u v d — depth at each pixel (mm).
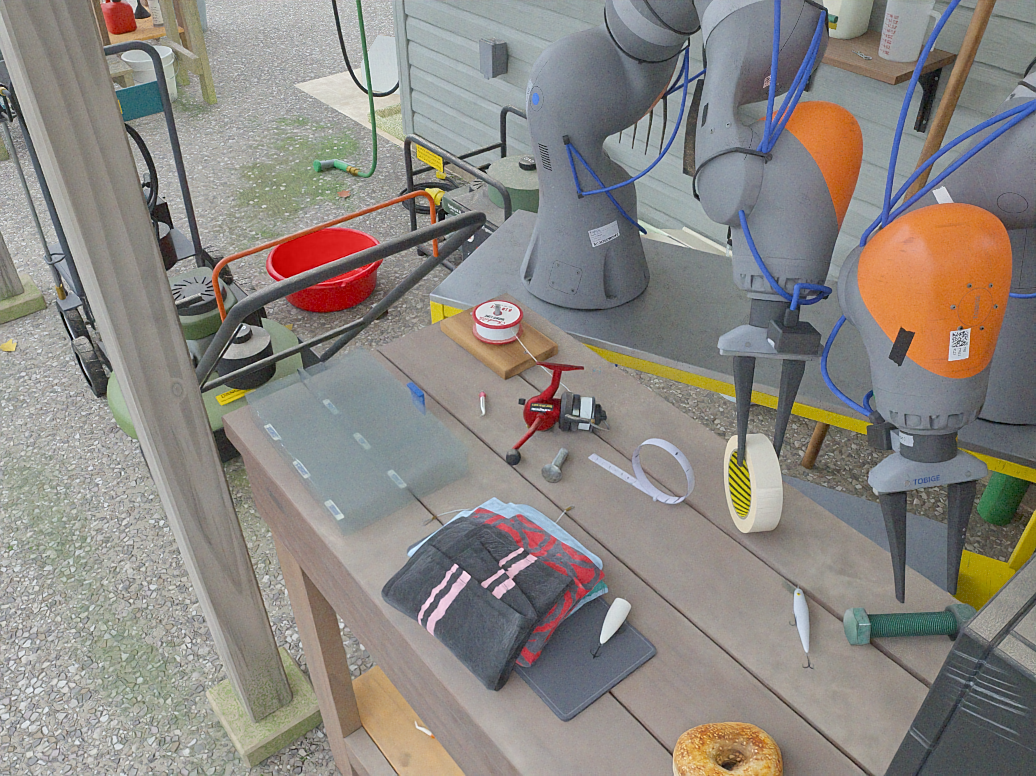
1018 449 1271
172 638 1930
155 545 2141
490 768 896
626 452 1137
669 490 1088
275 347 2506
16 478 2318
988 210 825
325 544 1020
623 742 824
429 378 1259
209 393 2341
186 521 1346
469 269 1669
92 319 2722
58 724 1764
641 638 909
